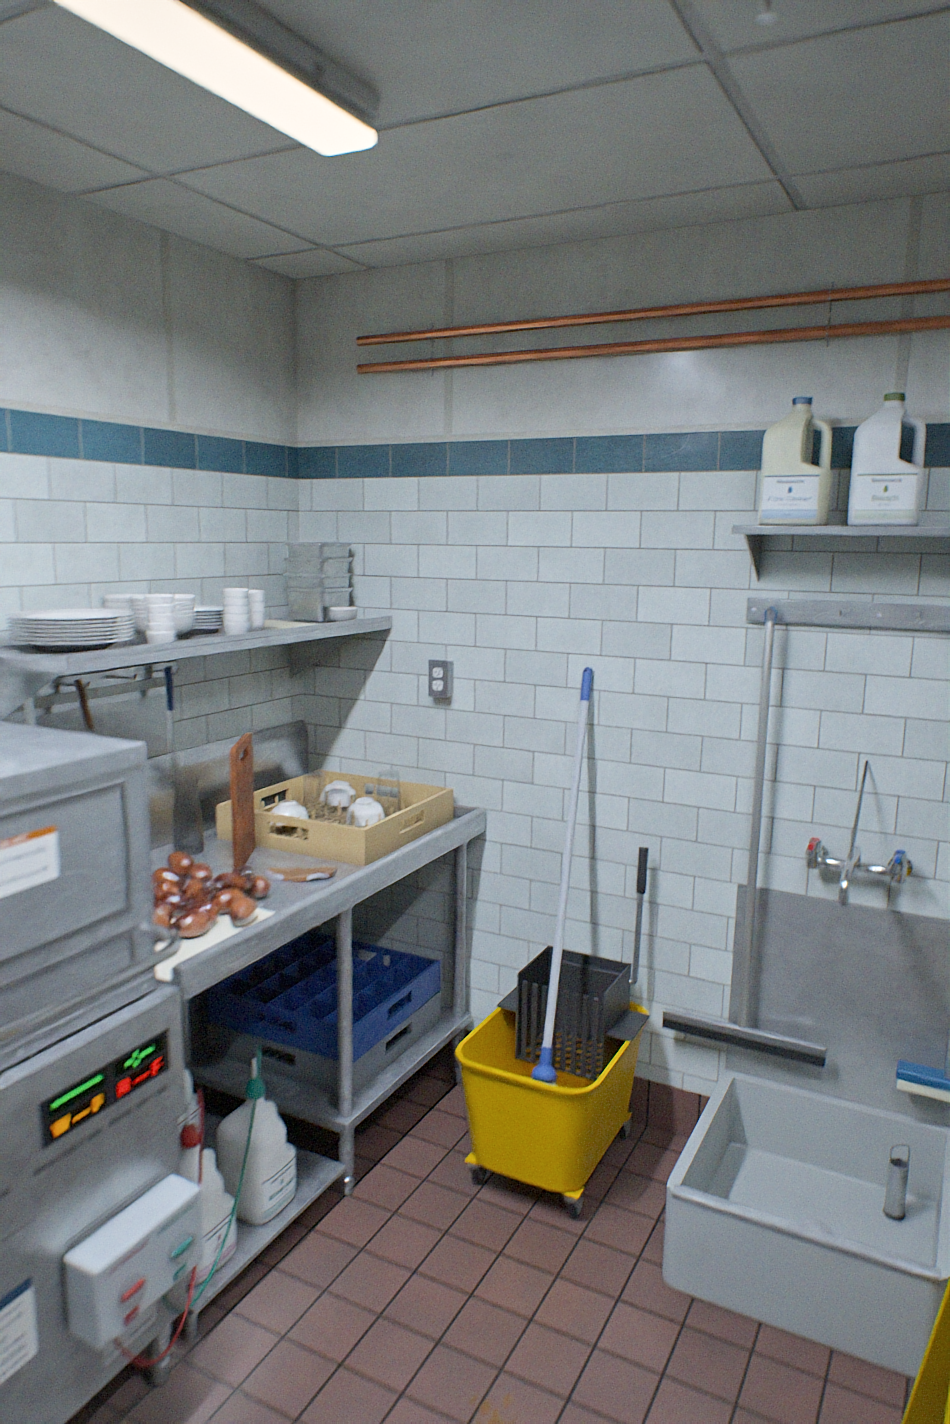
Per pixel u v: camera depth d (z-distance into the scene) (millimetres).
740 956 2704
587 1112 2430
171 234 2589
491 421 2809
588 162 2052
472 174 2129
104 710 2545
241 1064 2807
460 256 2756
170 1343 1925
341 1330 2162
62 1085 1655
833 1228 2436
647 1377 2051
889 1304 2052
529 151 1997
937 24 1487
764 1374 2061
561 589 2789
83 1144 1709
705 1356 2105
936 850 2430
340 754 3249
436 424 2893
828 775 2523
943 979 2464
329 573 2952
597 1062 2902
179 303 2637
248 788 2628
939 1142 2504
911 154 1990
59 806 1643
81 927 1706
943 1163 2501
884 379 2321
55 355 2313
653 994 2852
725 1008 2755
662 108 1790
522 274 2698
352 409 3020
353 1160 2598
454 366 2837
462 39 1549
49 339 2294
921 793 2426
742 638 2572
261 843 2737
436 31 1526
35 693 2113
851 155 1999
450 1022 3063
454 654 2986
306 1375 2045
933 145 1943
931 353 2267
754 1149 2742
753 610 2525
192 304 2679
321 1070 2672
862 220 2291
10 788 1551
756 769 2537
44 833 1621
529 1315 2210
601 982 2831
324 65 1601
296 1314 2205
